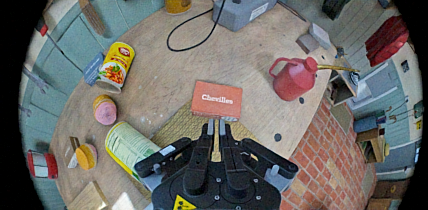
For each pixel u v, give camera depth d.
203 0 0.384
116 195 0.197
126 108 0.258
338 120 1.293
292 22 0.399
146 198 0.206
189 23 0.340
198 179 0.070
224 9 0.282
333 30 0.934
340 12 0.644
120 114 0.252
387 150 0.652
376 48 0.411
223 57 0.313
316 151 1.164
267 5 0.347
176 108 0.270
